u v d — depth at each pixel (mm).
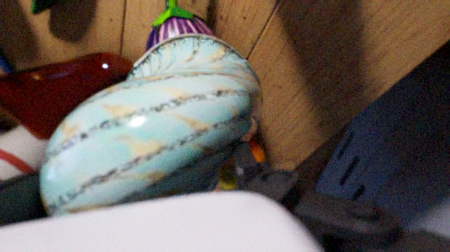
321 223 57
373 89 247
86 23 284
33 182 106
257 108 130
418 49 217
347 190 959
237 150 97
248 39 246
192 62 144
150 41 210
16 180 101
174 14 208
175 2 214
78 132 87
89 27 286
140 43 281
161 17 210
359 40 222
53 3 265
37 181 108
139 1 252
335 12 214
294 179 66
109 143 81
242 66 160
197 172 91
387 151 738
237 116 101
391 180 683
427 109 616
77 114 94
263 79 269
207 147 90
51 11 287
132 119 84
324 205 62
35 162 406
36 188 107
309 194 68
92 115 89
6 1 295
